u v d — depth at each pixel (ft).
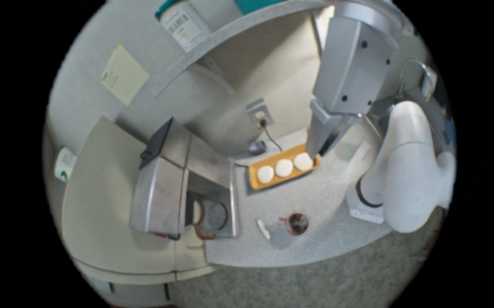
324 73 0.277
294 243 1.295
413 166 0.241
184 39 0.539
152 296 2.648
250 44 0.968
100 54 0.454
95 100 0.874
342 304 1.251
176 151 1.222
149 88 1.136
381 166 0.606
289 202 1.609
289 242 1.330
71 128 0.870
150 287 3.052
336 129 0.428
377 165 0.642
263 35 0.892
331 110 0.297
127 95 1.086
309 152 0.540
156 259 1.046
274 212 1.635
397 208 0.265
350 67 0.191
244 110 1.690
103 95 0.900
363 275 1.596
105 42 0.386
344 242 0.996
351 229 1.031
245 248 1.528
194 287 3.668
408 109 0.315
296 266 2.949
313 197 1.484
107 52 0.505
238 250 1.550
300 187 1.637
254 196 1.898
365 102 0.278
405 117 0.332
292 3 0.307
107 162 0.962
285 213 1.558
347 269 2.064
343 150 1.274
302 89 1.456
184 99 1.399
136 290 2.144
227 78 1.271
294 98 1.576
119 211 0.925
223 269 3.852
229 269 3.772
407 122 0.315
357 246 0.877
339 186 1.369
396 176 0.332
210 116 1.701
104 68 0.633
